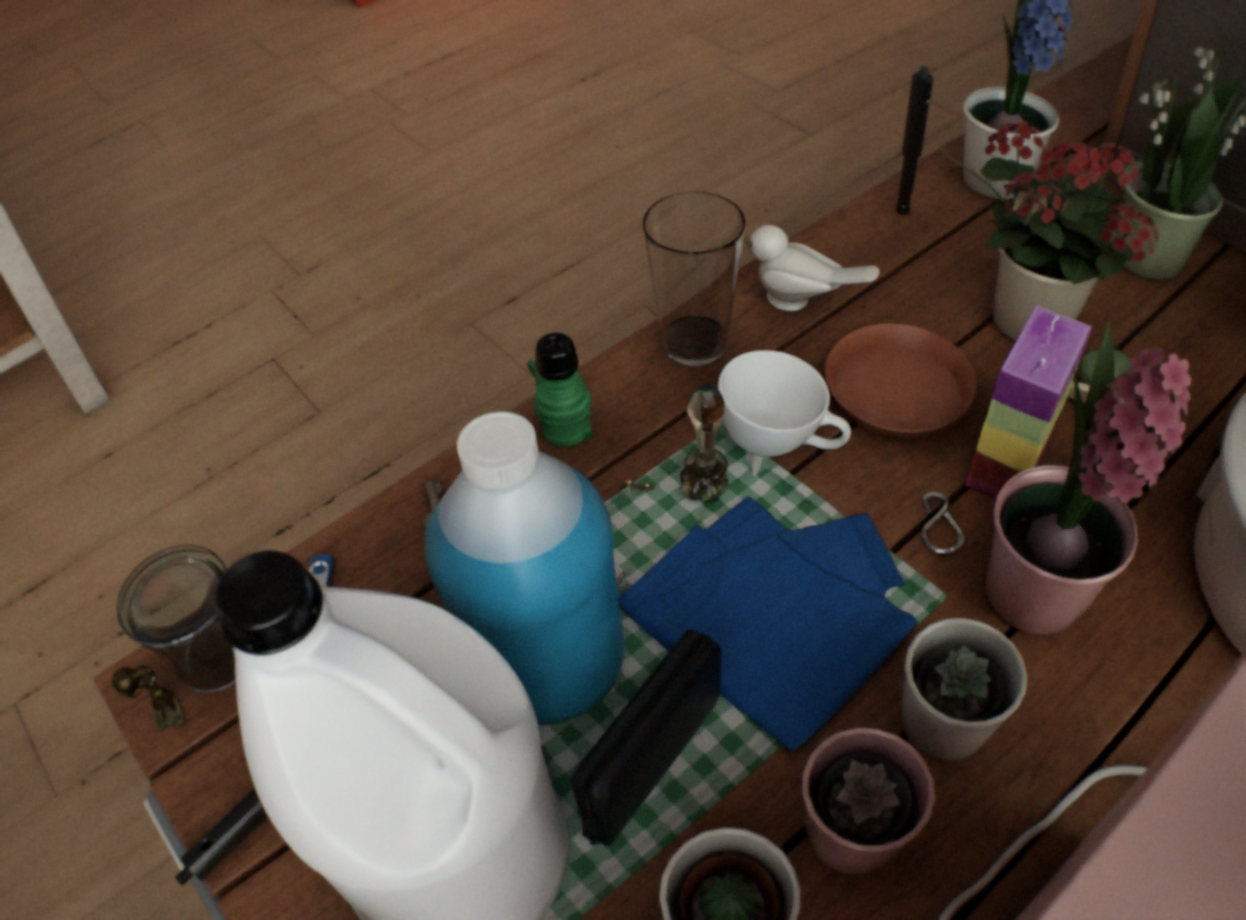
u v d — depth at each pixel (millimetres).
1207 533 767
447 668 529
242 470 1715
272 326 1958
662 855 669
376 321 1948
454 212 2167
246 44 2799
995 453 814
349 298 1999
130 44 2884
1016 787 683
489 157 2302
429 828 493
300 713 466
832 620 773
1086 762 691
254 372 1874
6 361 1663
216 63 2734
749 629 769
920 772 626
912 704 669
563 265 2027
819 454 907
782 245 973
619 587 810
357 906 557
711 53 2579
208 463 1730
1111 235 824
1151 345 962
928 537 828
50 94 2717
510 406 1781
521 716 529
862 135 2294
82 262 2148
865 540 826
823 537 828
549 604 608
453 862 491
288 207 2223
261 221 2195
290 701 464
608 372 971
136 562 1596
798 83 2460
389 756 491
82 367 1768
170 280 2079
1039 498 761
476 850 497
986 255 1061
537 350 844
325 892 659
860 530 832
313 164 2334
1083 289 900
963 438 895
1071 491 682
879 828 626
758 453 868
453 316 1944
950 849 658
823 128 2318
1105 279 1029
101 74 2766
